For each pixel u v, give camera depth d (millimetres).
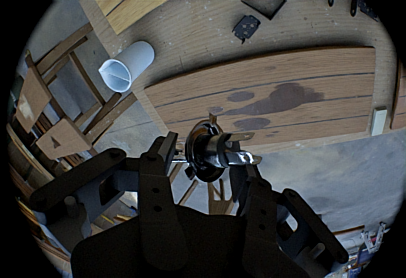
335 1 219
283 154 1635
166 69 434
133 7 290
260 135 470
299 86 347
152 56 394
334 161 1545
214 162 115
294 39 313
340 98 333
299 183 1915
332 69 296
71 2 879
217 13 313
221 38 352
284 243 81
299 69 321
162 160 92
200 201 2770
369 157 1379
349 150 1396
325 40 290
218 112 448
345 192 1890
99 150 2428
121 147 2181
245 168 110
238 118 447
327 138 468
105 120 1028
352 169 1562
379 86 301
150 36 374
